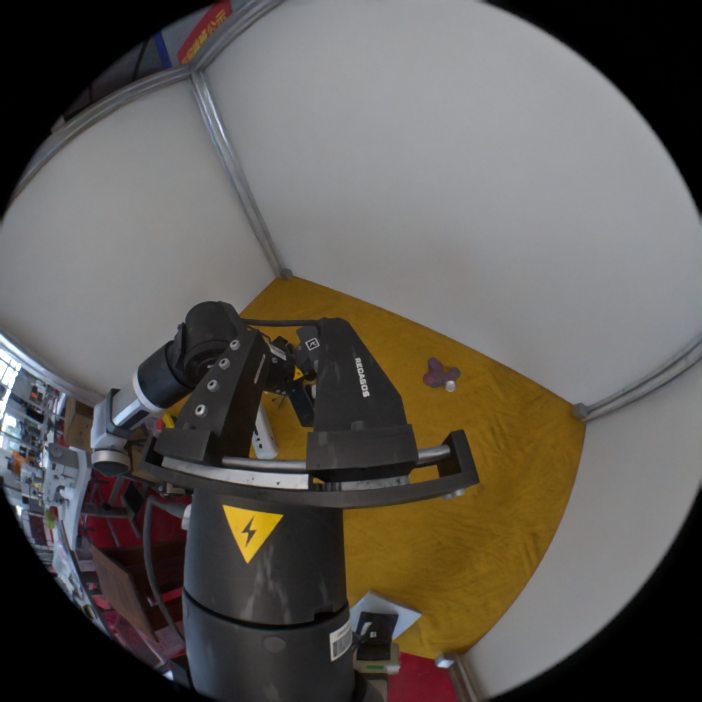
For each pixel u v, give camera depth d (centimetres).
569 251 19.1
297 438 49.2
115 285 30.4
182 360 14.1
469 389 49.0
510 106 8.6
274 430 51.0
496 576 22.4
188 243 45.4
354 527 36.6
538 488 31.7
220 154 35.4
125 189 20.3
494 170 18.5
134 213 26.4
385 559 31.4
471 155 18.7
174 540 72.7
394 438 5.9
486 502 34.1
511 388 46.6
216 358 14.8
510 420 42.6
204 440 6.2
